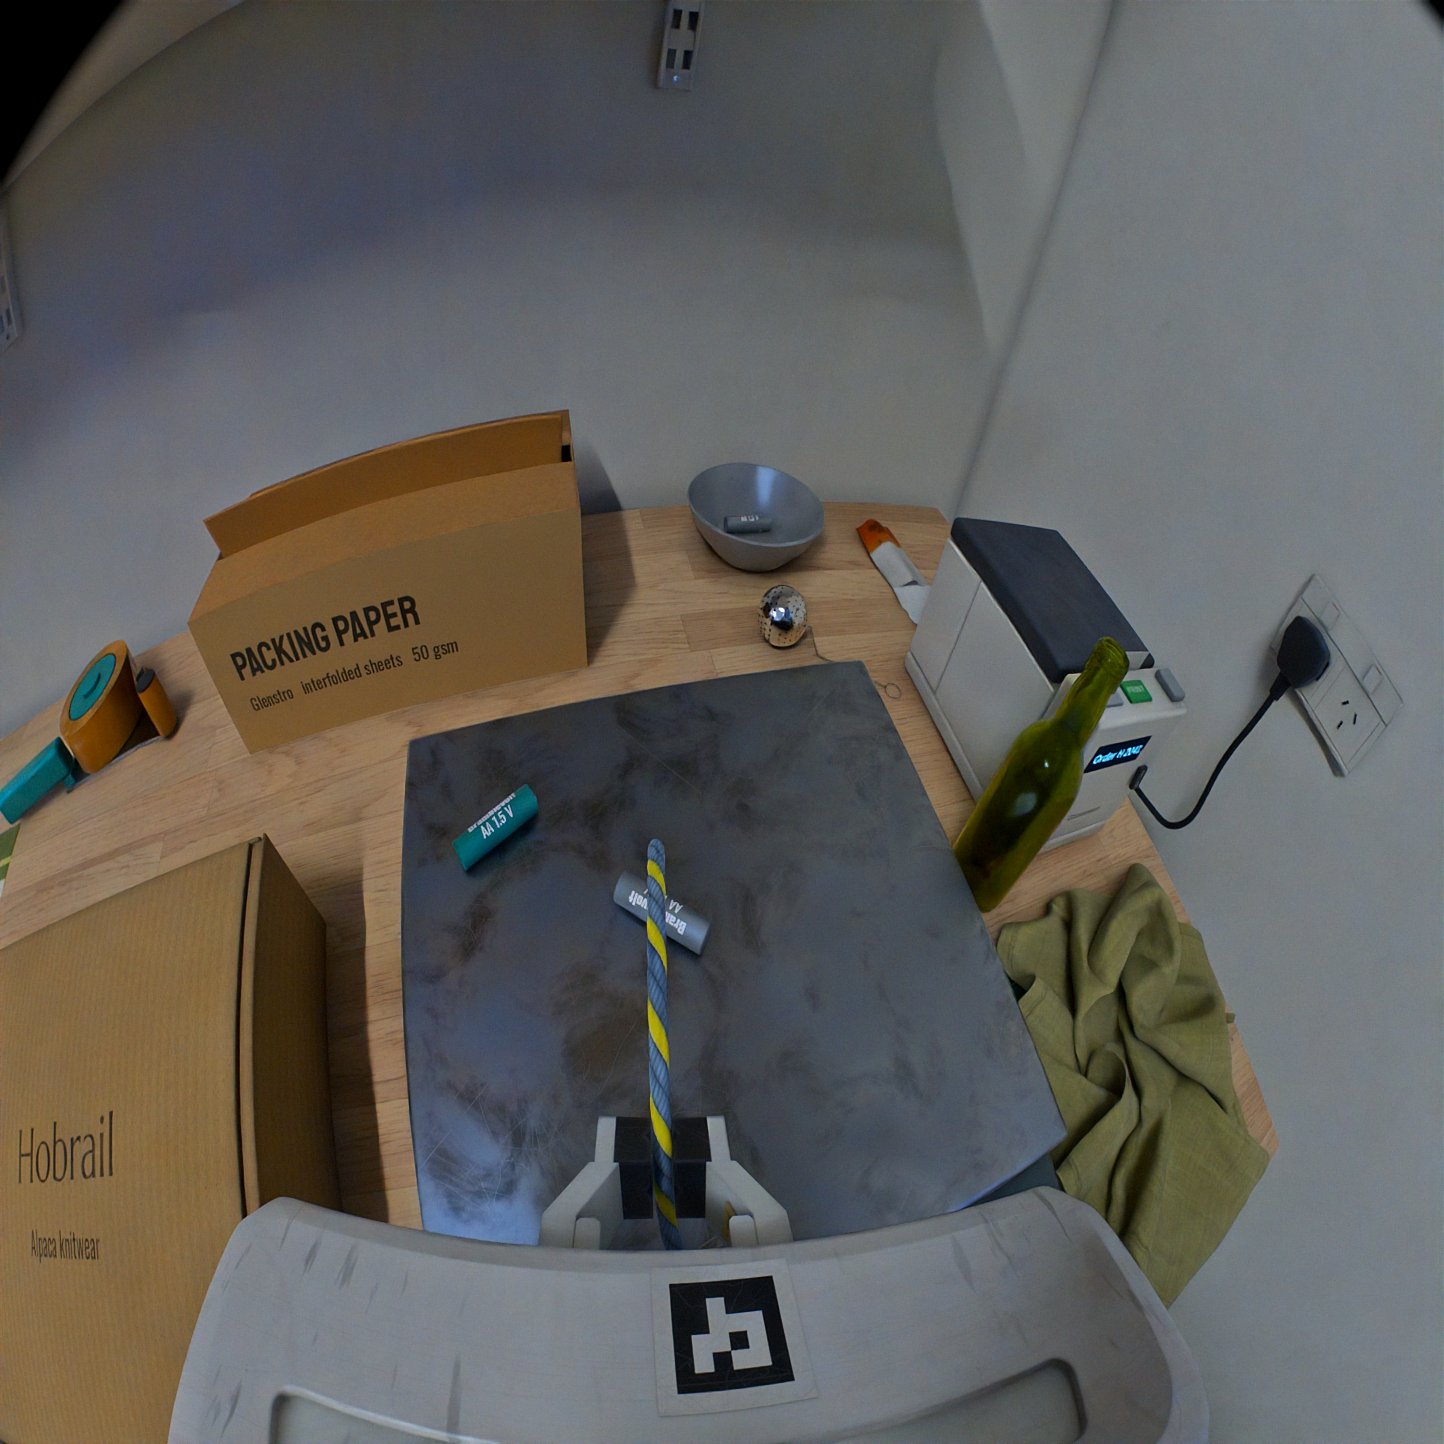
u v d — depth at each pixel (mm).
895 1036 274
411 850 269
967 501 711
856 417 592
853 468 643
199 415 274
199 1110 154
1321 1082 333
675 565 524
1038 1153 254
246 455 332
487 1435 59
